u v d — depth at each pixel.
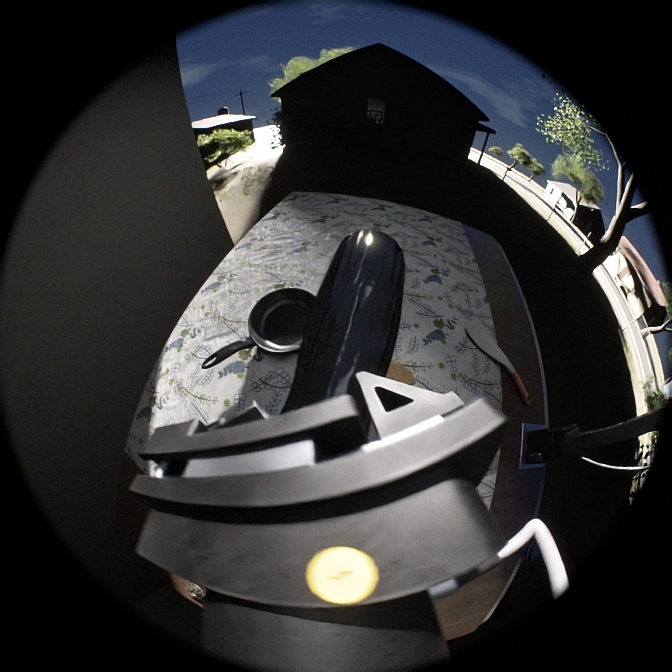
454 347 0.487
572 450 0.160
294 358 0.477
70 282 0.230
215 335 0.510
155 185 0.429
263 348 0.447
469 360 0.467
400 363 0.468
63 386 0.225
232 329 0.519
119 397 0.502
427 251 0.691
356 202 0.898
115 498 0.340
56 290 0.177
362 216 0.814
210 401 0.419
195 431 0.052
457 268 0.650
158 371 0.451
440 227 0.804
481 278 0.631
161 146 0.338
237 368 0.463
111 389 0.461
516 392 0.412
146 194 0.412
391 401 0.081
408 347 0.489
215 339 0.503
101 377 0.411
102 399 0.410
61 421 0.188
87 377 0.342
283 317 0.529
